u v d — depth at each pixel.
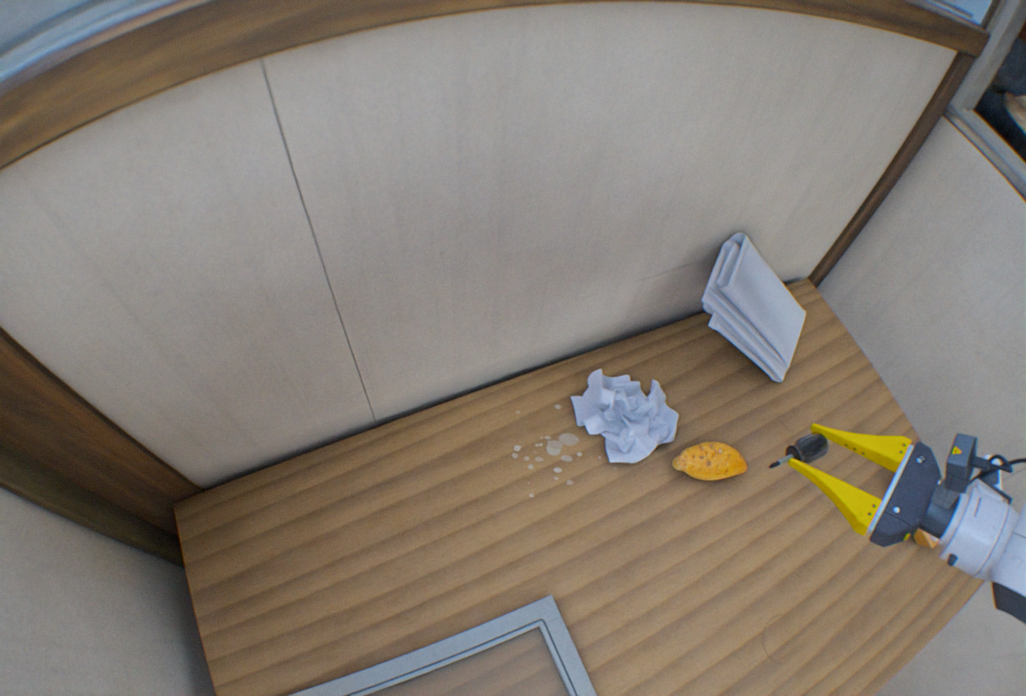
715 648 0.594
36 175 0.251
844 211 0.705
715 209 0.586
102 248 0.326
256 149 0.318
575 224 0.525
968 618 0.724
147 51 0.214
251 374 0.536
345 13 0.244
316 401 0.635
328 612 0.622
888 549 0.637
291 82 0.285
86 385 0.435
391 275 0.493
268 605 0.624
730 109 0.435
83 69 0.203
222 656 0.594
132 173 0.289
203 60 0.235
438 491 0.689
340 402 0.660
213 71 0.244
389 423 0.732
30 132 0.215
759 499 0.678
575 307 0.678
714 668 0.583
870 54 0.394
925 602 0.597
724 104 0.426
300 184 0.360
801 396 0.749
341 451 0.714
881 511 0.455
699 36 0.345
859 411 0.738
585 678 0.575
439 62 0.311
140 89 0.231
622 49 0.343
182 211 0.334
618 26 0.322
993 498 0.367
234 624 0.612
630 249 0.603
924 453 0.454
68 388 0.422
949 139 0.517
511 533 0.664
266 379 0.555
